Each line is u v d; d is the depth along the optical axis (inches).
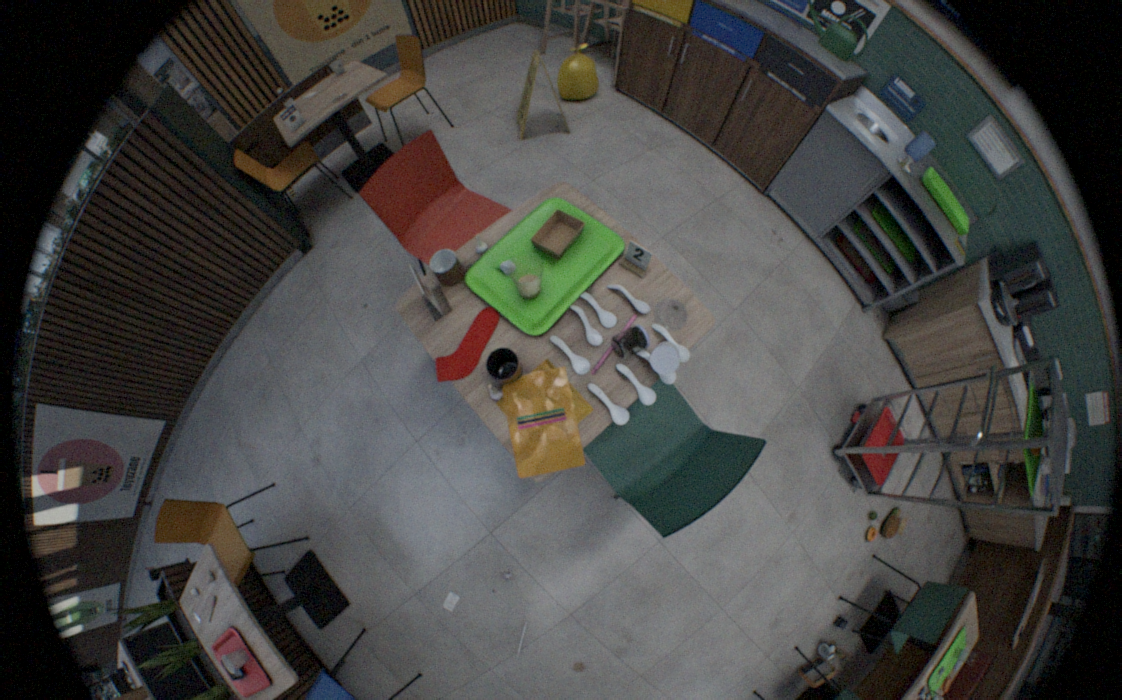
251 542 57.37
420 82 53.42
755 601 57.72
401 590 57.54
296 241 60.84
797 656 55.49
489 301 33.38
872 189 41.52
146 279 28.43
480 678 55.28
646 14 42.90
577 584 58.37
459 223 48.02
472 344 33.55
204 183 28.85
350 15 42.48
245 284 55.81
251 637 28.28
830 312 65.78
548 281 34.42
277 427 61.13
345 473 60.26
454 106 73.20
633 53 57.24
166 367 45.16
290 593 56.22
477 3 64.80
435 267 32.90
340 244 66.77
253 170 43.51
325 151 65.03
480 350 33.52
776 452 61.61
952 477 59.53
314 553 57.66
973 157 20.45
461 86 74.86
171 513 30.51
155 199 20.66
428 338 33.74
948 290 44.12
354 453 60.79
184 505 32.74
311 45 43.76
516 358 31.23
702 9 33.91
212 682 27.50
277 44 34.25
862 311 66.19
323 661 54.10
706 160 70.70
